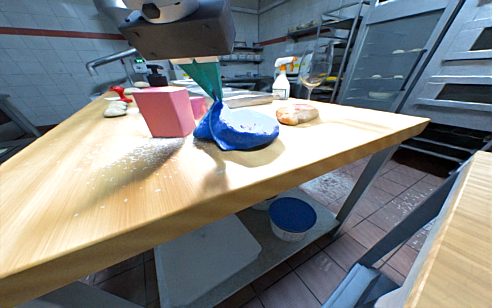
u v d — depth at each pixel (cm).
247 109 35.4
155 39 18.1
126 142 34.7
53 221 16.3
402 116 48.5
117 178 22.8
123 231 15.2
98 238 14.5
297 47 301.3
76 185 21.6
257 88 437.8
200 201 18.4
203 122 33.7
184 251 58.7
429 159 167.1
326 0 235.1
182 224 18.6
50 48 241.5
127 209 17.5
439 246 15.9
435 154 127.7
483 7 85.0
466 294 12.5
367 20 143.0
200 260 55.7
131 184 21.5
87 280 75.4
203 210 19.1
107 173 24.0
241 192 20.8
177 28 16.7
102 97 104.1
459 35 92.2
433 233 20.1
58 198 19.4
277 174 22.9
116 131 41.6
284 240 71.2
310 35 273.0
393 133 36.7
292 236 66.5
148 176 23.1
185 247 60.0
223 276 54.1
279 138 34.9
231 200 20.7
